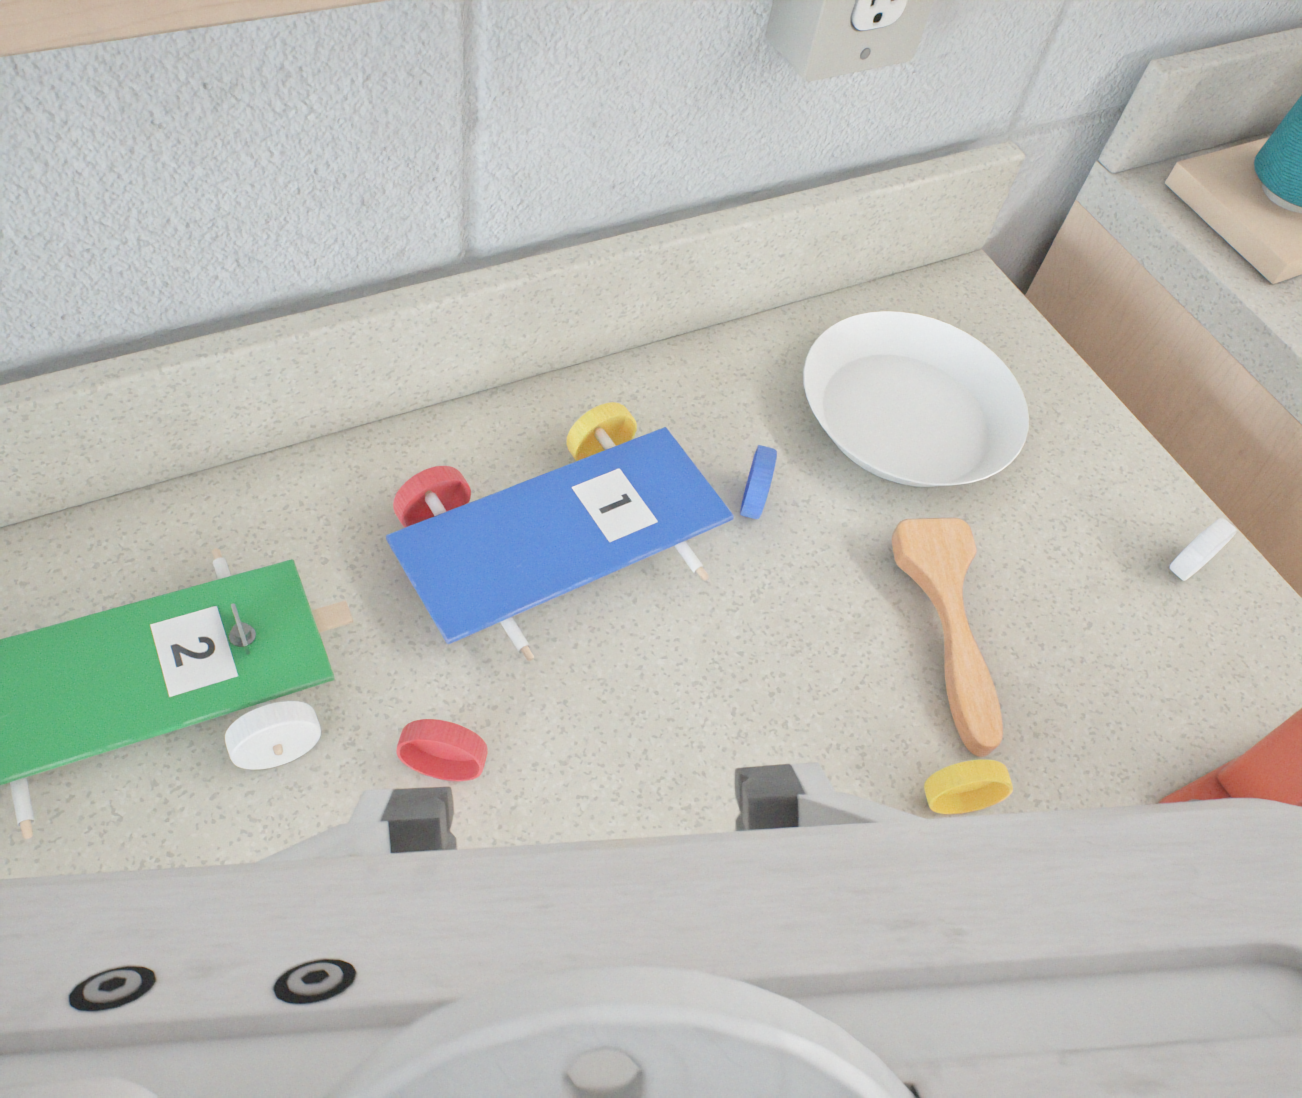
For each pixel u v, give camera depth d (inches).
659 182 26.58
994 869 5.45
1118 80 31.99
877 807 7.03
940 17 26.77
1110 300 34.21
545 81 22.91
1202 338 31.81
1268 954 4.76
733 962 4.75
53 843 19.91
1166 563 27.00
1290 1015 4.40
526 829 21.22
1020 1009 4.51
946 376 29.33
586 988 3.60
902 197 28.88
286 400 24.18
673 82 24.48
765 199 29.04
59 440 22.14
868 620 24.91
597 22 22.42
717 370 28.49
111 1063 4.40
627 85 23.96
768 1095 3.57
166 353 22.28
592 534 23.87
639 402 27.53
